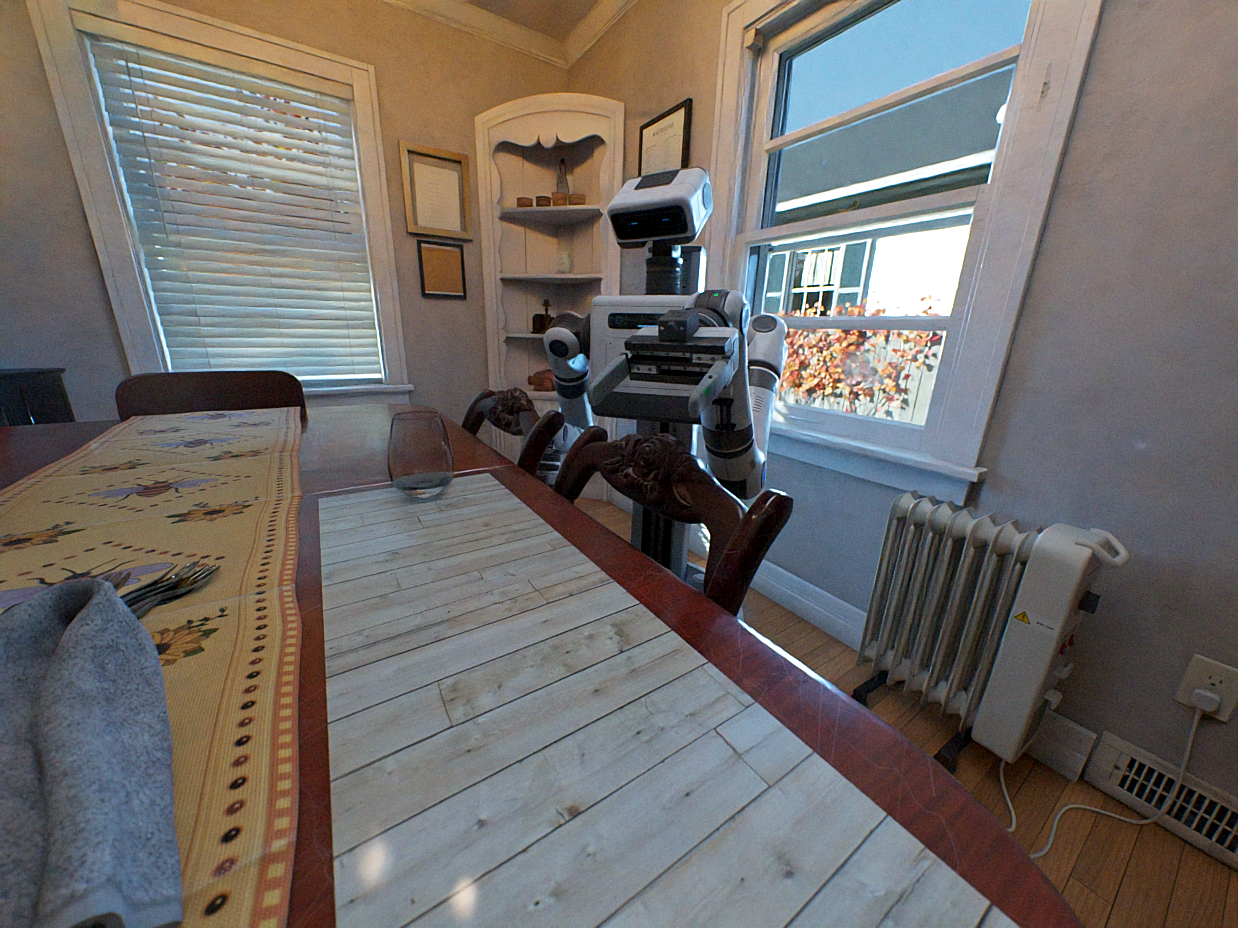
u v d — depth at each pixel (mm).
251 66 1779
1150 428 886
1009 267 1017
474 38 2177
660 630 358
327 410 1220
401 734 262
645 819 220
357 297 2206
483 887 191
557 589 411
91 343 1746
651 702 289
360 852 203
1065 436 990
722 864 202
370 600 387
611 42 2106
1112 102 870
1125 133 862
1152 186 844
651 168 1959
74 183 1625
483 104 2269
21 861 160
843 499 1447
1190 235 815
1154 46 820
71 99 1565
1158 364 867
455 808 222
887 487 1326
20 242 1593
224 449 826
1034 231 969
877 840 213
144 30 1624
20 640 219
